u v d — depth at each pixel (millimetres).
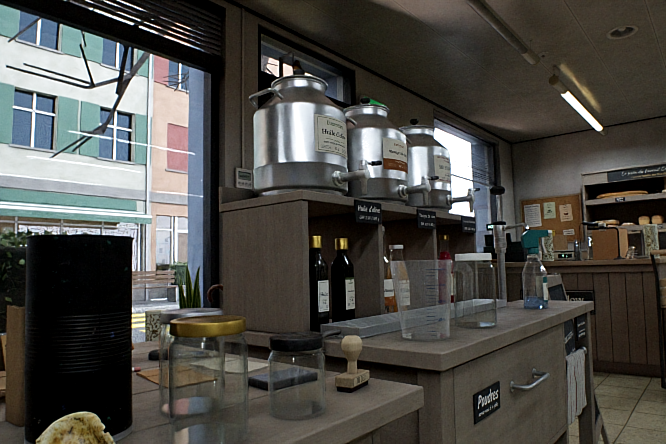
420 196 1523
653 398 2958
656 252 2892
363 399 572
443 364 752
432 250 1421
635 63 3785
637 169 5058
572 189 5843
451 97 4555
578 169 5806
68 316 422
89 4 2182
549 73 3993
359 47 3464
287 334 551
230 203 1154
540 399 1139
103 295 440
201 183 2686
